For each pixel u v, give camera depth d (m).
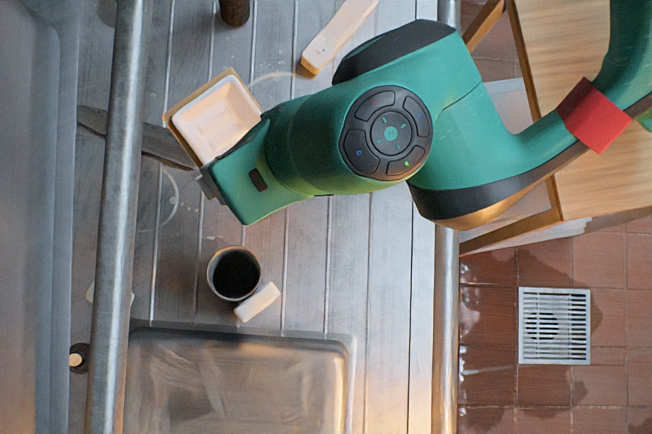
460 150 0.594
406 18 1.103
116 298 0.387
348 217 1.052
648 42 0.547
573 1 1.225
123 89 0.402
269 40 1.077
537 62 1.203
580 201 1.177
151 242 1.019
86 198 1.019
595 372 1.943
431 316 1.041
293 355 0.920
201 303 1.015
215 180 0.641
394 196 1.063
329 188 0.577
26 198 0.357
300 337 1.021
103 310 0.385
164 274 1.015
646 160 1.199
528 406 1.914
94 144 1.030
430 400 1.024
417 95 0.534
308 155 0.561
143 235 1.020
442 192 0.611
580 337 1.951
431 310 1.042
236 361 0.911
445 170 0.602
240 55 1.069
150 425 0.890
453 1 1.098
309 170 0.572
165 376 0.900
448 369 1.021
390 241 1.054
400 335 1.037
